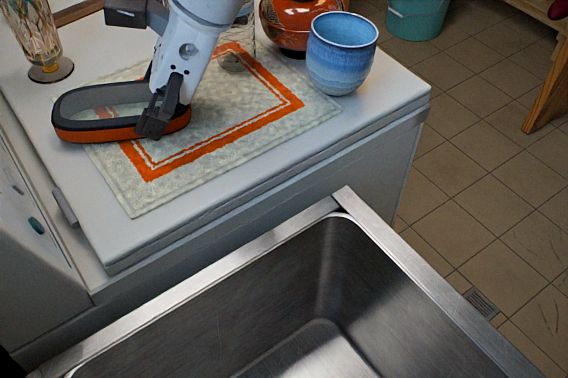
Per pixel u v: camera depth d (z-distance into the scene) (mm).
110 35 777
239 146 628
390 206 890
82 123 601
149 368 610
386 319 682
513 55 2311
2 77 711
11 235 432
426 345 627
